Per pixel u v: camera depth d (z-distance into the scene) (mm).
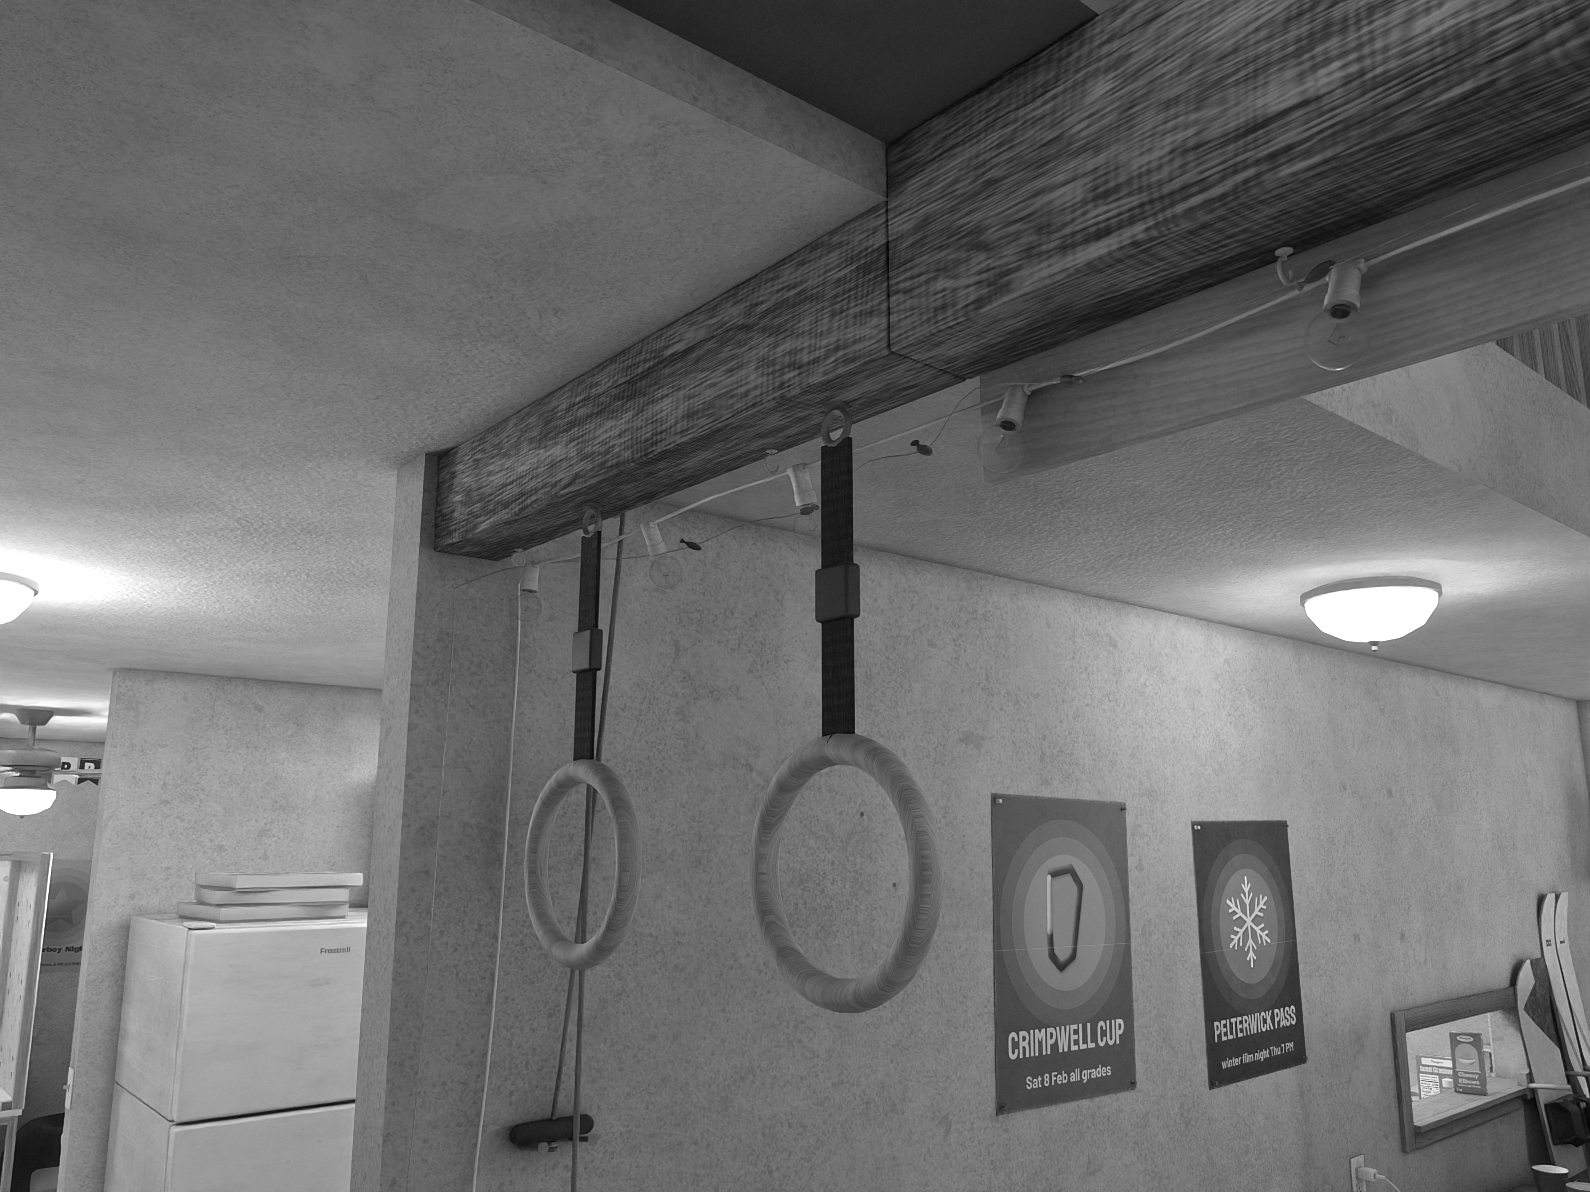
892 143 1014
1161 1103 2556
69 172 969
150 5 775
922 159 982
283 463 1724
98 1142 3555
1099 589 2592
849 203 1020
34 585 2449
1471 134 678
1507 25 634
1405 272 762
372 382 1419
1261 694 3087
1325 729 3286
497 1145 1598
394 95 871
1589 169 686
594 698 1375
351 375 1398
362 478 1796
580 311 1229
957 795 2284
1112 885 2555
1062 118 869
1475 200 733
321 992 3306
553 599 1778
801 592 2102
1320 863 3158
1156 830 2693
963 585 2387
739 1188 1835
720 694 1953
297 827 4064
